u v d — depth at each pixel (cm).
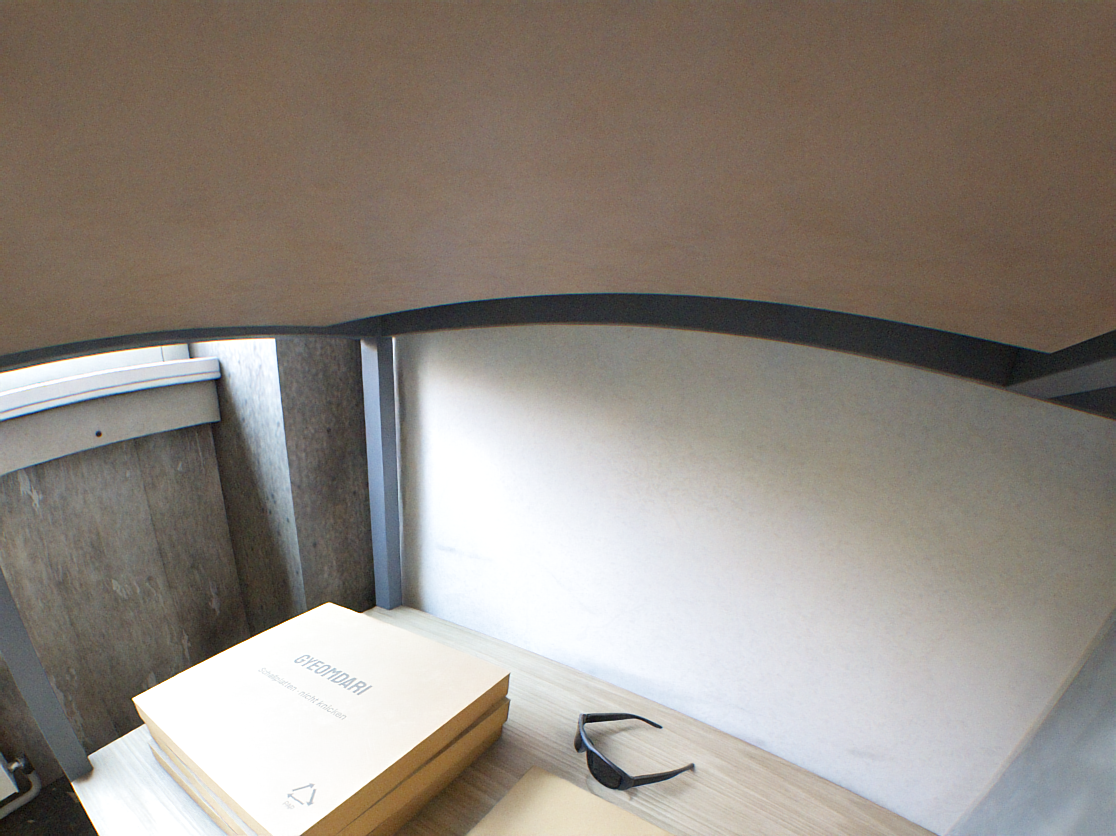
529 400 63.2
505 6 5.4
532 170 13.8
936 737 44.0
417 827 53.2
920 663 42.6
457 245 24.8
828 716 54.7
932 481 33.6
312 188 15.4
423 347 69.0
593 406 57.6
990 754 38.9
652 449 55.5
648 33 5.6
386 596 96.4
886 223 10.5
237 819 45.6
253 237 20.7
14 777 83.8
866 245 12.8
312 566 92.0
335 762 46.8
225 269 25.9
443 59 7.3
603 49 6.4
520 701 71.6
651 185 13.5
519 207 17.9
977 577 33.9
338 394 78.0
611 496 63.1
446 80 8.3
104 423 67.5
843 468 40.2
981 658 36.6
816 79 5.5
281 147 11.6
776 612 54.4
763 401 42.8
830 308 23.1
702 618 62.6
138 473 80.7
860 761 53.3
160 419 74.7
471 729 55.7
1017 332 14.2
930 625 40.1
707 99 7.4
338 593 100.3
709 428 49.0
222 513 98.9
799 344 34.1
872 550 42.0
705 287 26.9
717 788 55.6
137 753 64.2
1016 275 9.7
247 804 42.6
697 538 57.6
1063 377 15.1
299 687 57.5
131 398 68.8
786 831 49.1
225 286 30.3
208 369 74.3
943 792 45.2
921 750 46.1
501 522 78.2
